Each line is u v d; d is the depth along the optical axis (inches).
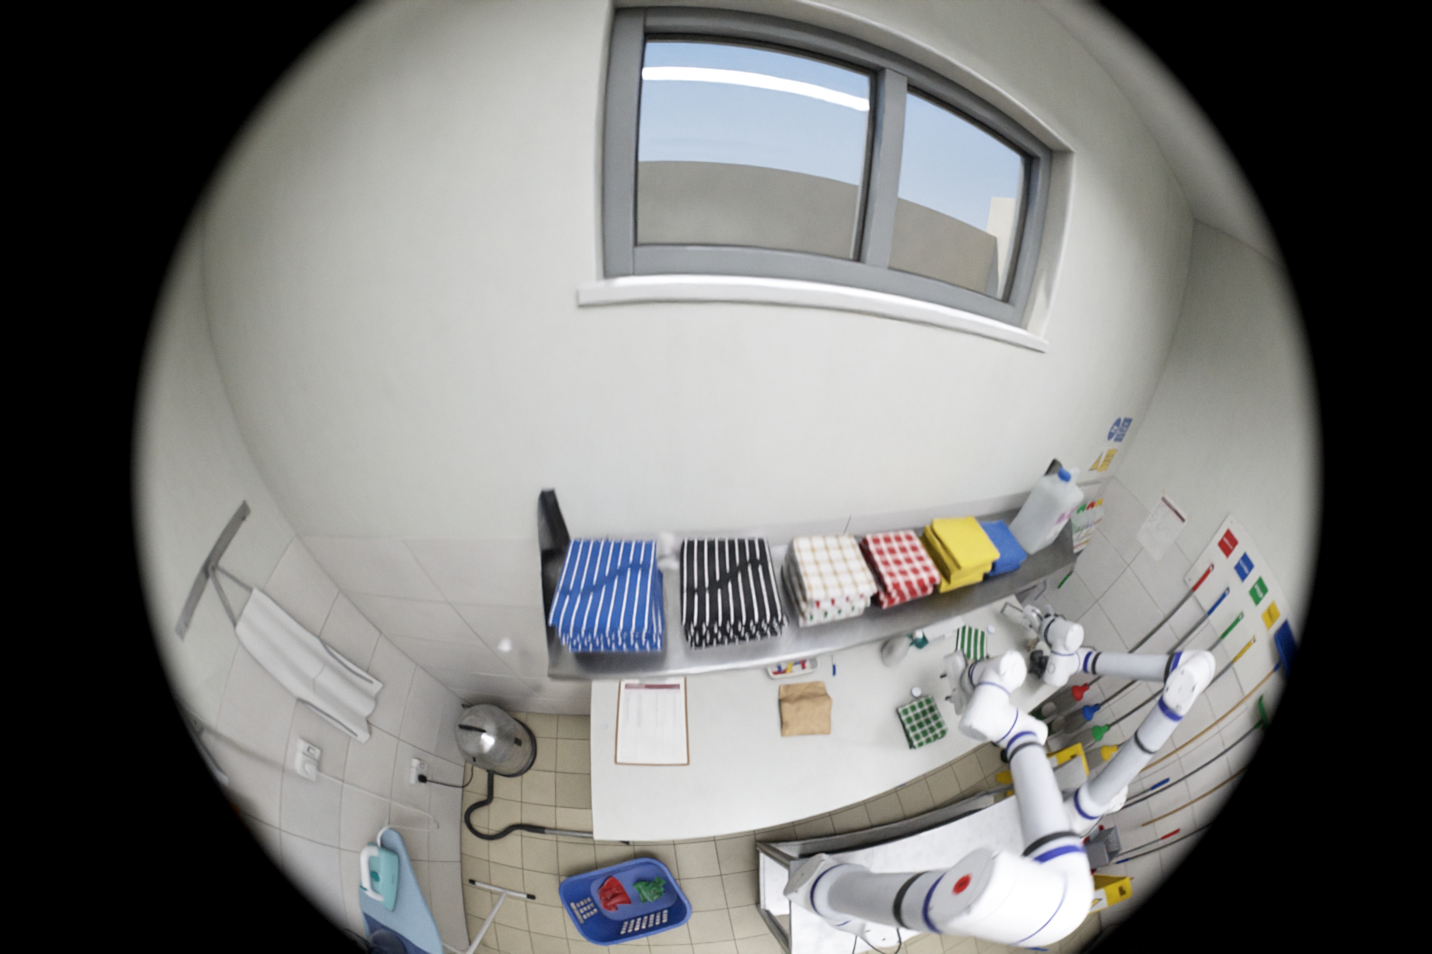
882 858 22.77
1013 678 23.07
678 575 30.60
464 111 9.09
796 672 40.21
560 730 58.70
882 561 29.08
